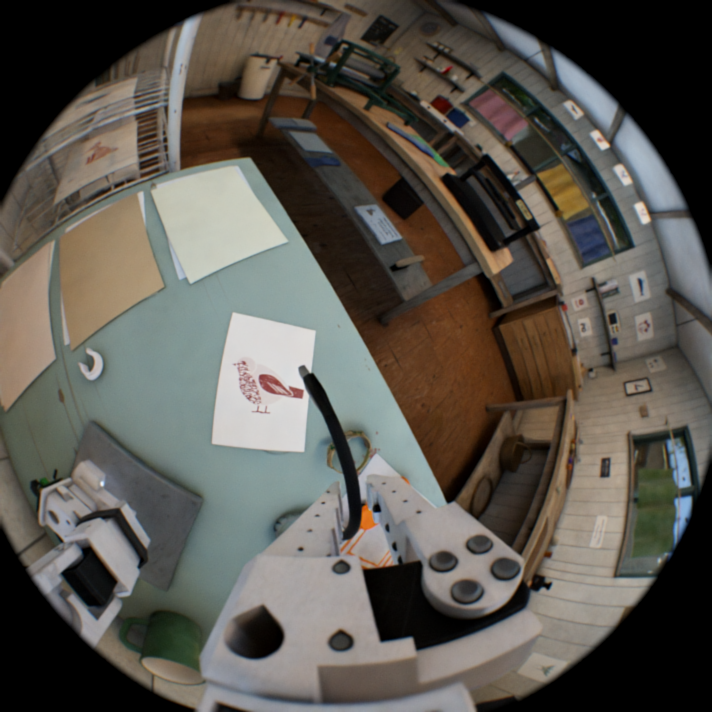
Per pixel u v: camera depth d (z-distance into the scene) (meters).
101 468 0.125
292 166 1.294
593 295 1.360
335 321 0.300
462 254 0.777
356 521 0.091
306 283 0.290
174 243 0.209
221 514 0.189
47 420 0.096
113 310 0.164
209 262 0.230
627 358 1.170
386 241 1.190
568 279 1.553
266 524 0.209
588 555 0.416
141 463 0.155
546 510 0.605
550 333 1.548
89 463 0.114
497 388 1.957
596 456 0.905
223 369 0.223
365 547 0.255
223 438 0.209
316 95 0.675
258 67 0.799
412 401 1.361
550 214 1.361
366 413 0.296
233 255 0.246
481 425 1.710
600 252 1.050
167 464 0.174
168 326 0.200
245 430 0.222
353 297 1.295
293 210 1.219
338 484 0.100
